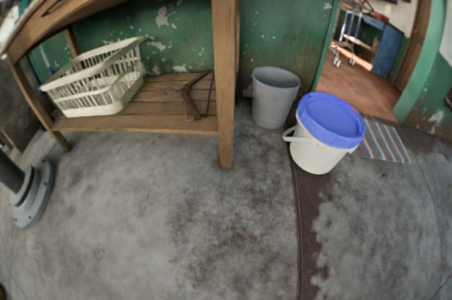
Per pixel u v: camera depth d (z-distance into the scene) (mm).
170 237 552
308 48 757
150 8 638
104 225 558
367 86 1349
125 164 759
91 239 510
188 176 718
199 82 802
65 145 787
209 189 679
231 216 606
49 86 478
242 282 451
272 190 669
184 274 468
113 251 494
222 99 459
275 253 510
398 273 328
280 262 487
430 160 698
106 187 674
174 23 722
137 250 510
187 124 605
